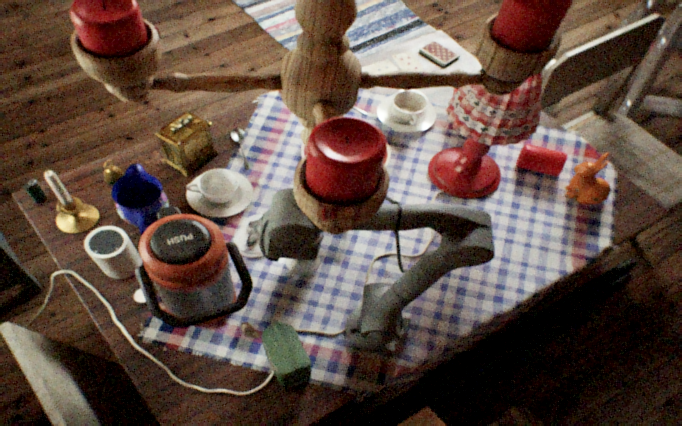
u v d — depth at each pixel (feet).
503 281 4.338
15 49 8.594
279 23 9.144
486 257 2.730
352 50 8.914
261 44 8.909
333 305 4.172
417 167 4.843
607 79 8.879
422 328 4.116
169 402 3.774
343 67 2.348
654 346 6.693
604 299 5.588
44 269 6.815
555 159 4.696
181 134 4.384
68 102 8.142
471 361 4.519
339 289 4.239
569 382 6.427
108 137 7.851
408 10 9.449
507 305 4.228
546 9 2.120
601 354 6.612
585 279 7.093
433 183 4.744
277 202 2.680
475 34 9.256
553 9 2.122
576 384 6.419
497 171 4.811
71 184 4.595
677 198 6.049
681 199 6.044
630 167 6.193
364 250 4.416
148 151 4.797
